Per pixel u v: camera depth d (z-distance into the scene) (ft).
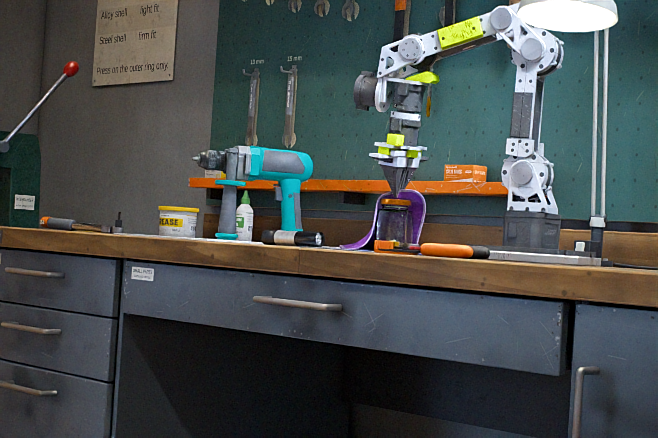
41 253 9.829
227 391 9.707
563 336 6.350
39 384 9.738
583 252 8.163
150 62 12.985
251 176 9.704
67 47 14.150
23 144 12.760
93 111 13.707
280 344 10.021
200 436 9.561
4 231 10.113
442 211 9.981
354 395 10.334
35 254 9.887
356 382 10.327
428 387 9.774
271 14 11.581
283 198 9.813
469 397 9.482
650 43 8.728
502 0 9.675
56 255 9.673
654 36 8.709
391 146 8.524
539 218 8.193
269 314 7.901
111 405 9.127
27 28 14.367
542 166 8.246
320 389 10.296
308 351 10.204
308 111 11.152
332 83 10.955
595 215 8.731
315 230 10.973
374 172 10.535
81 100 13.886
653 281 5.908
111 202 13.367
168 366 9.361
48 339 9.684
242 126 11.782
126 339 9.127
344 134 10.814
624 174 8.816
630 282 5.996
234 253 8.073
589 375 6.197
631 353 6.037
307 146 11.135
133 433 9.187
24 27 14.343
